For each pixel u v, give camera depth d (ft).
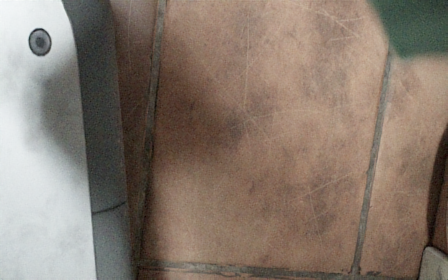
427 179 1.783
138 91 1.476
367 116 1.681
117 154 0.637
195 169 1.558
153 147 1.518
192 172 1.557
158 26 1.472
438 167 1.787
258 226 1.644
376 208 1.749
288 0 1.548
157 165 1.526
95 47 0.606
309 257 1.711
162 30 1.476
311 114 1.628
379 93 1.681
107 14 0.608
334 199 1.700
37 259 0.627
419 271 1.839
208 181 1.575
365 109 1.675
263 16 1.536
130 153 1.499
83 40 0.601
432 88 1.728
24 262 0.623
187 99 1.517
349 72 1.638
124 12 1.430
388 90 1.693
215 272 1.642
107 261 0.653
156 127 1.509
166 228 1.565
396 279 1.833
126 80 1.462
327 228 1.711
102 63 0.611
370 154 1.712
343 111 1.655
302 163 1.648
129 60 1.455
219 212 1.601
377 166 1.727
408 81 1.699
